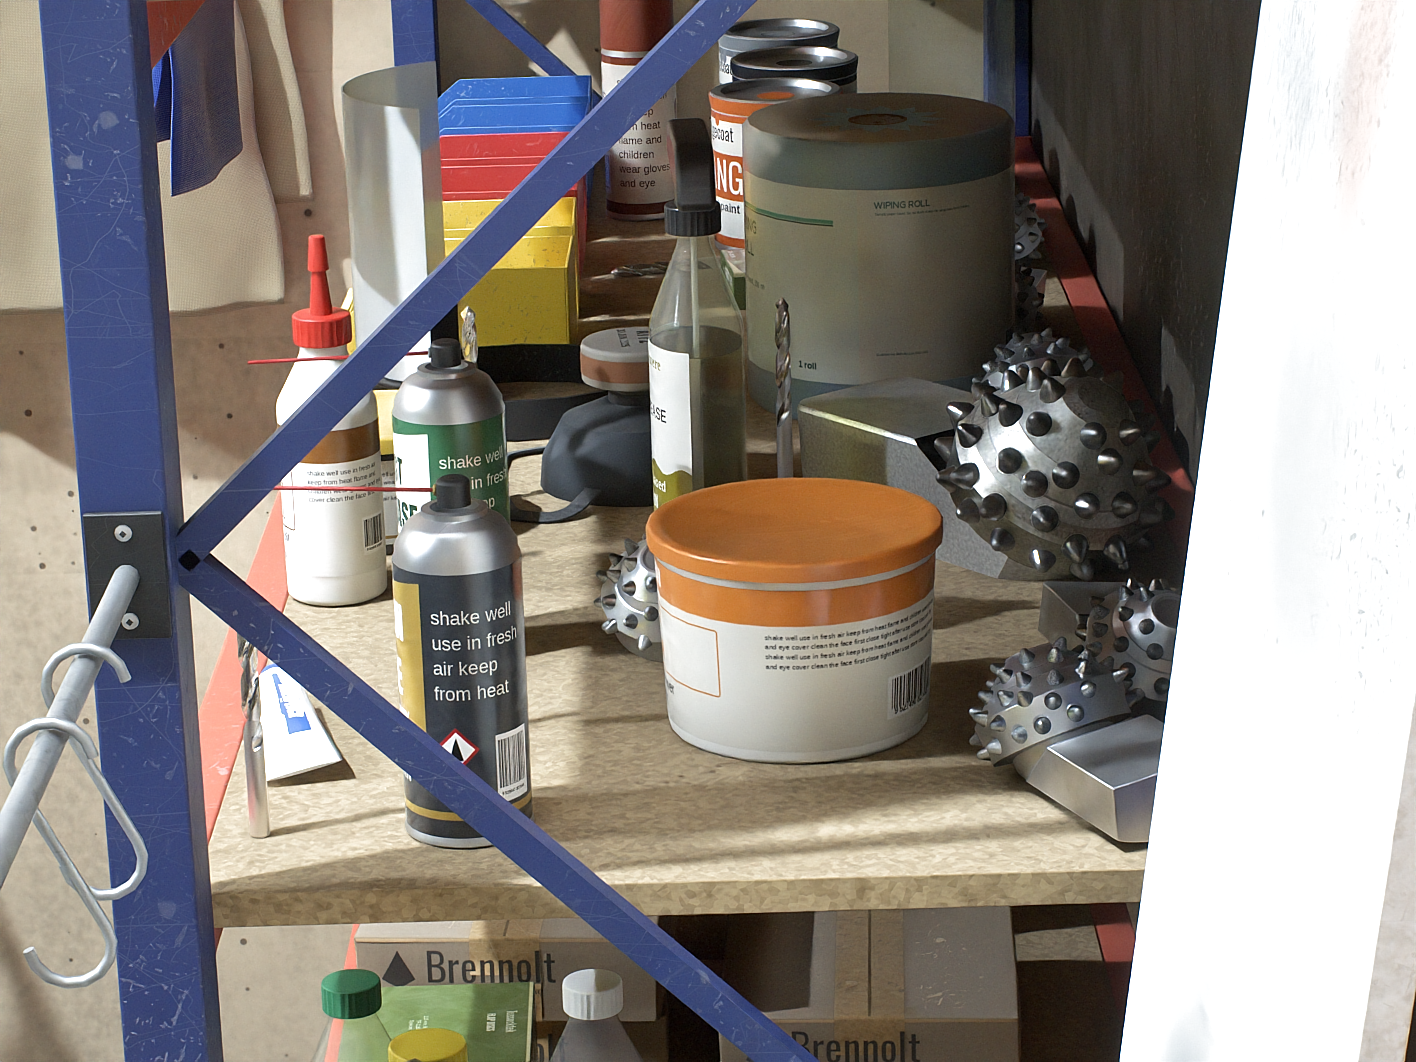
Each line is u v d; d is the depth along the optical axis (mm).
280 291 3504
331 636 2124
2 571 3685
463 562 1764
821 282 2491
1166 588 1972
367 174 2469
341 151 3560
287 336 3615
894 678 1909
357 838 1825
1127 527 2170
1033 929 2780
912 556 1889
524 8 3519
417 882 1769
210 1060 1739
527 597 2183
